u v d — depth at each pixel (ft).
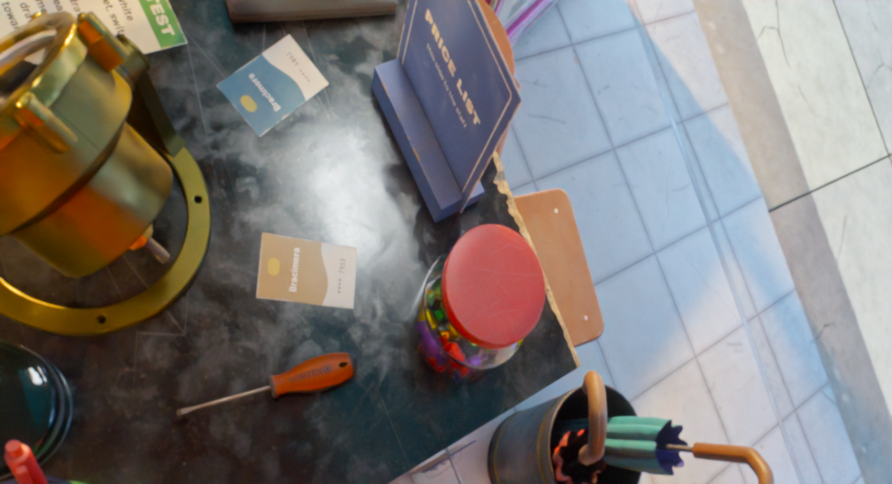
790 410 7.037
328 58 2.049
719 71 7.432
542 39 6.323
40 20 1.383
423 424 1.992
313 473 1.820
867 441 7.539
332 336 1.909
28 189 1.224
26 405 1.455
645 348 6.268
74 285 1.635
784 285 7.327
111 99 1.332
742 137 7.423
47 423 1.476
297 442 1.815
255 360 1.800
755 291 7.095
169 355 1.705
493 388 2.122
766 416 6.858
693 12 7.395
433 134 2.058
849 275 7.899
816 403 7.245
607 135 6.498
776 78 7.889
